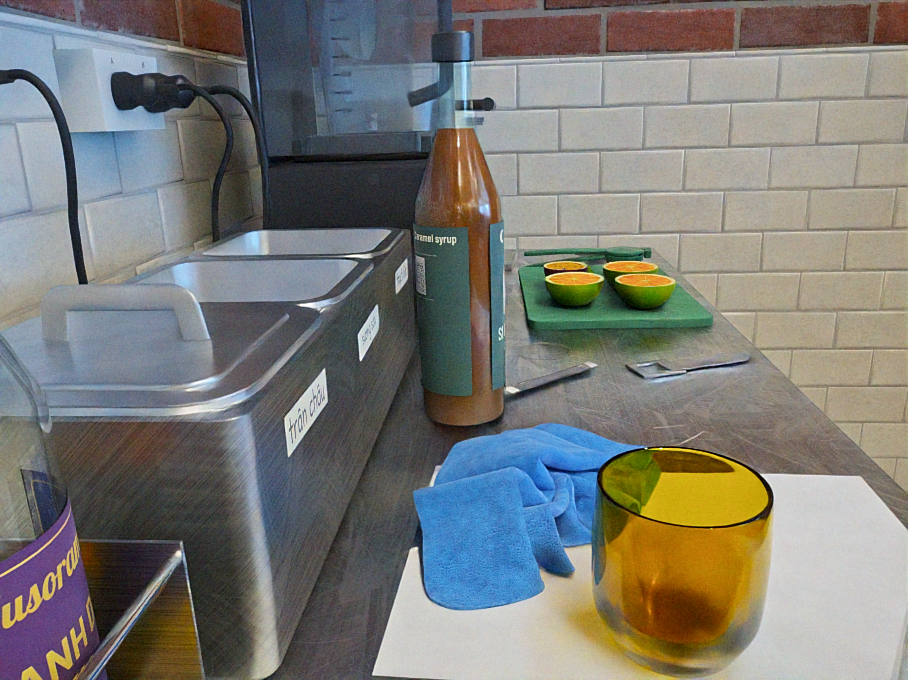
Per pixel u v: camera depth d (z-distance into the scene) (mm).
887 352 1393
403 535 449
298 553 358
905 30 1228
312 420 383
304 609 384
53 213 653
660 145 1312
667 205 1342
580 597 385
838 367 1409
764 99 1276
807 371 1416
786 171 1309
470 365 578
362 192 833
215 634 317
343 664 344
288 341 370
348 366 468
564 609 376
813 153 1296
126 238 775
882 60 1244
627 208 1349
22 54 613
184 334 367
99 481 299
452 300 562
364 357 517
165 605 277
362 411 510
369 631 366
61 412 295
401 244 689
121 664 287
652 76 1279
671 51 1268
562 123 1313
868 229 1330
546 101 1304
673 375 703
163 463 294
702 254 1364
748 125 1290
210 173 989
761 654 341
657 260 1240
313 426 386
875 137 1281
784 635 352
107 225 738
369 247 752
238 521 301
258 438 304
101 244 727
